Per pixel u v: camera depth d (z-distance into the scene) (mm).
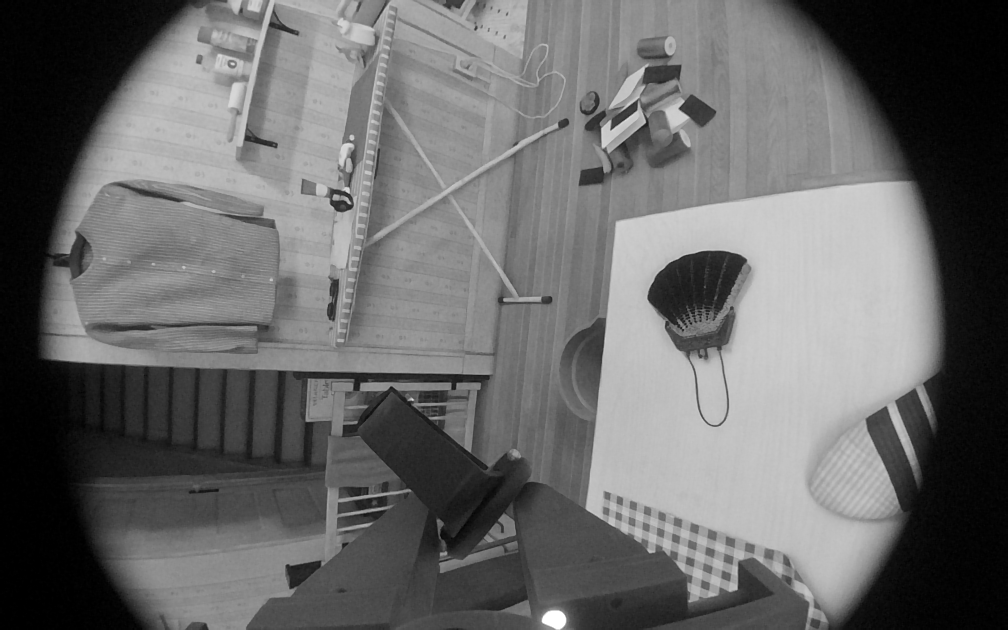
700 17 1200
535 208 1861
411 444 139
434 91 1752
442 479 134
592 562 94
